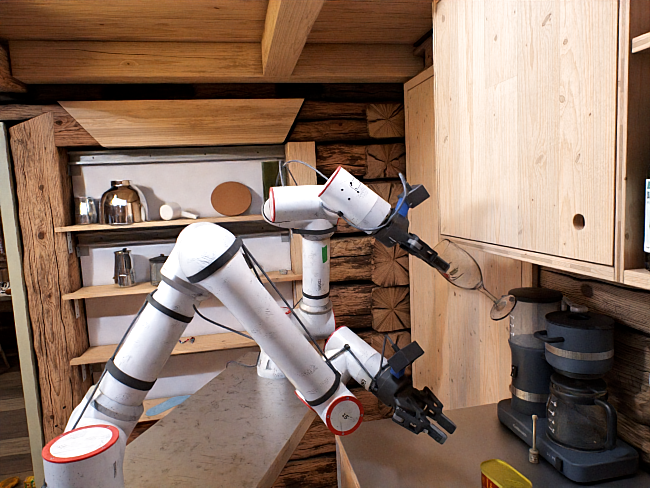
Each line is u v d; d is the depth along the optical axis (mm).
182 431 1224
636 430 1029
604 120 668
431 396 990
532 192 841
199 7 1570
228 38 1893
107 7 1536
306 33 1475
